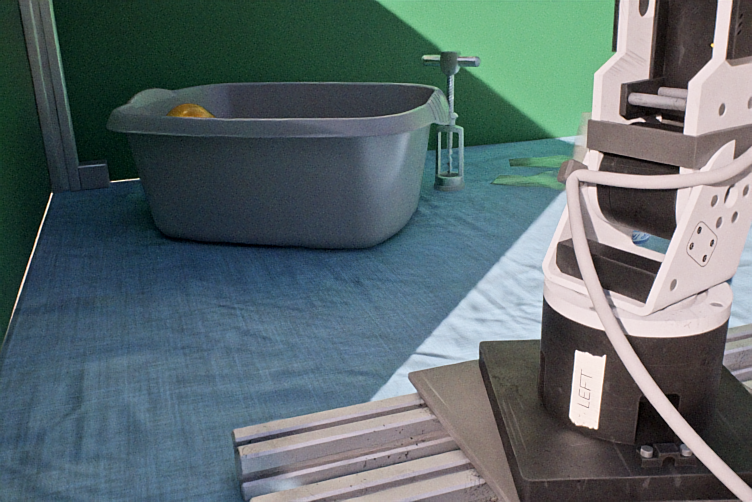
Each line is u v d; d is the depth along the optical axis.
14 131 0.793
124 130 0.752
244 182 0.752
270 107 0.996
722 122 0.334
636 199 0.358
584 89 1.324
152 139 0.762
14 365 0.559
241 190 0.758
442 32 1.202
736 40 0.317
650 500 0.340
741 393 0.401
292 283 0.703
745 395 0.399
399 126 0.709
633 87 0.368
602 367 0.352
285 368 0.545
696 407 0.357
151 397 0.510
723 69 0.323
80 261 0.776
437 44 1.206
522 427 0.376
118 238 0.846
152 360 0.562
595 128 0.366
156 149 0.767
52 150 1.028
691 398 0.353
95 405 0.502
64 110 1.016
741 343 0.500
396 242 0.809
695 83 0.318
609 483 0.337
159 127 0.735
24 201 0.797
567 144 1.280
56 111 1.022
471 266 0.734
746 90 0.340
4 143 0.723
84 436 0.467
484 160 1.178
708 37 0.357
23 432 0.472
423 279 0.705
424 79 1.218
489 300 0.654
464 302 0.651
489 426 0.403
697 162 0.327
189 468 0.433
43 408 0.500
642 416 0.382
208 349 0.577
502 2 1.219
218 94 0.991
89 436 0.467
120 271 0.745
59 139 1.034
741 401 0.393
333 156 0.723
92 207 0.973
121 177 1.109
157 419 0.484
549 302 0.375
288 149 0.724
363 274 0.721
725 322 0.352
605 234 0.403
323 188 0.741
